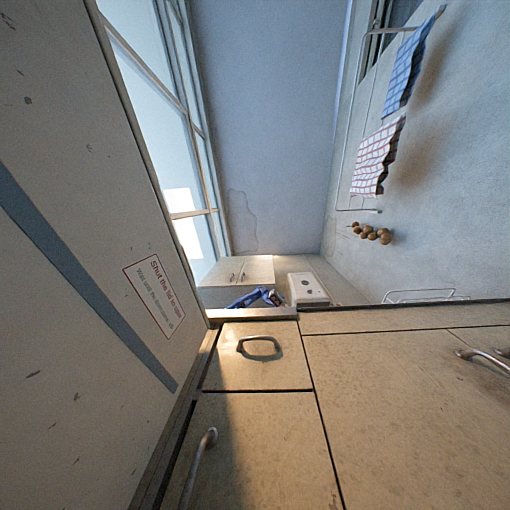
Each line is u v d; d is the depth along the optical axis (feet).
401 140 2.426
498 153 1.393
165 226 0.633
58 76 0.303
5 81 0.237
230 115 4.525
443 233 1.907
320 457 0.548
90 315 0.348
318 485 0.491
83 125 0.346
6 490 0.221
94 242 0.364
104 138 0.394
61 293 0.299
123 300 0.433
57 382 0.285
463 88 1.610
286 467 0.532
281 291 4.141
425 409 0.653
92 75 0.366
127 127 0.463
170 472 0.589
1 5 0.233
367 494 0.468
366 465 0.523
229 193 5.690
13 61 0.245
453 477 0.484
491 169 1.447
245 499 0.474
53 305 0.287
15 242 0.244
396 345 0.956
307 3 3.441
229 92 4.259
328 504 0.457
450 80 1.720
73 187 0.325
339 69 4.000
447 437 0.569
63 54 0.311
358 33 3.281
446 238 1.876
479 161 1.529
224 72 4.050
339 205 4.737
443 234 1.908
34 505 0.246
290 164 5.191
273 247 6.846
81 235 0.338
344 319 1.201
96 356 0.355
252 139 4.834
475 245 1.601
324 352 0.949
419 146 2.143
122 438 0.402
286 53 3.862
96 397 0.349
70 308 0.312
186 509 0.402
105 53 0.401
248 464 0.543
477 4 1.448
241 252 6.986
